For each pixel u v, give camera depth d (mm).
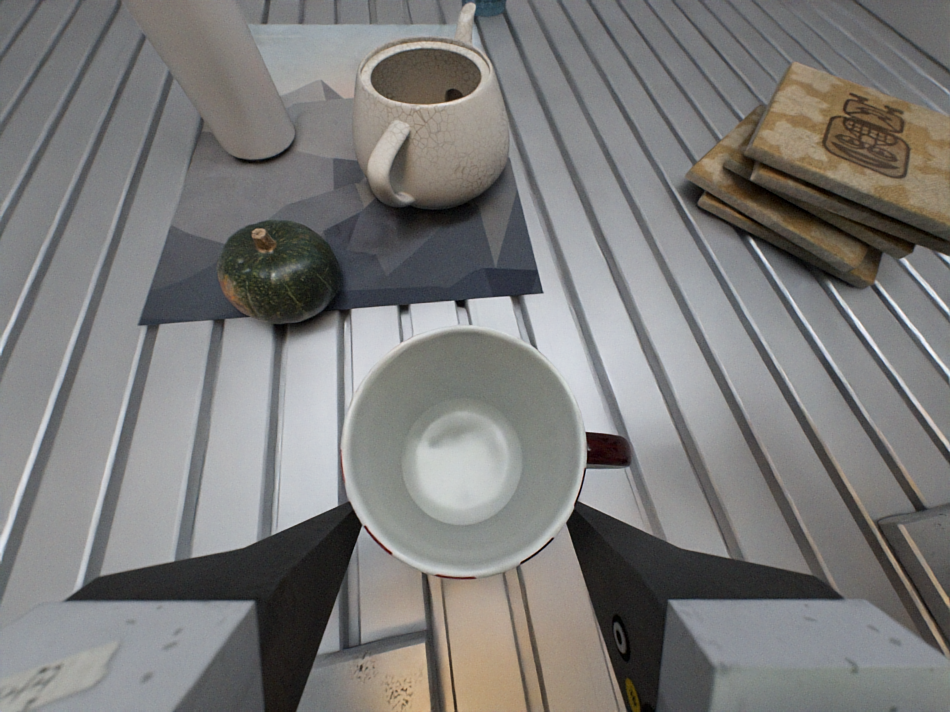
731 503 194
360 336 227
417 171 225
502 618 166
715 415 216
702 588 63
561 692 156
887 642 50
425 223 271
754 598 61
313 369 215
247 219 264
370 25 396
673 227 284
